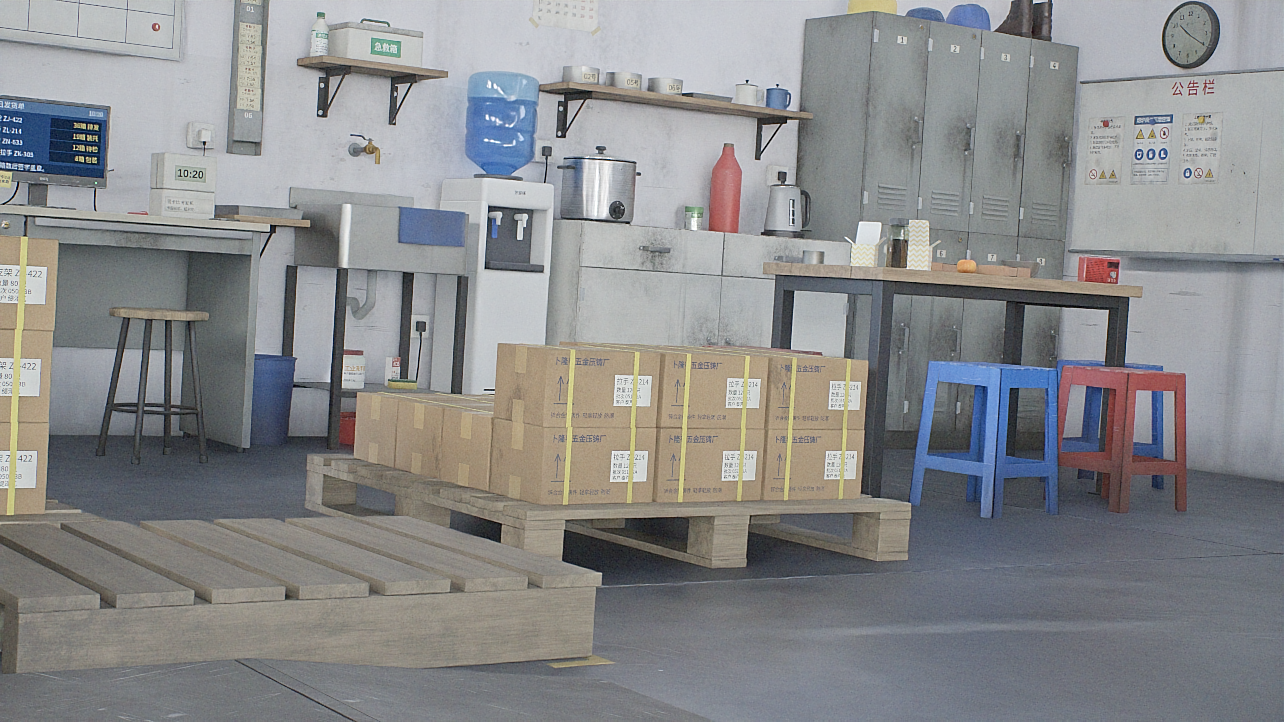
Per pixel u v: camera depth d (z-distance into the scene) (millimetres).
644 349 4449
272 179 6771
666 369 4291
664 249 7153
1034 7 8422
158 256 6514
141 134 6488
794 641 3460
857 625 3669
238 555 3141
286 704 2404
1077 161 8435
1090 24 8413
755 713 2854
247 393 6153
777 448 4492
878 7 7899
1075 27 8486
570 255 7054
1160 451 6914
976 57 8048
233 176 6687
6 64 6215
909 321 7932
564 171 7213
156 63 6501
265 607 2861
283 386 6510
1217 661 3518
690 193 7817
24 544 3115
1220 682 3317
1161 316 8040
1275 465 7546
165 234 5941
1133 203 8165
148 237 5910
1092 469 6105
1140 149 8141
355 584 2939
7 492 3468
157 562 3019
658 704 2847
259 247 6143
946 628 3696
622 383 4225
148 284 6501
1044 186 8332
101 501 4783
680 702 2897
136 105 6471
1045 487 6262
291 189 6802
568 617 3173
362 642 2958
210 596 2813
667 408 4300
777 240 7504
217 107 6636
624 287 7105
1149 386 6079
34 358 3481
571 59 7447
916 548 4853
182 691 2439
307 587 2894
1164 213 8025
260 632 2859
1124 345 6543
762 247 7464
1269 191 7590
